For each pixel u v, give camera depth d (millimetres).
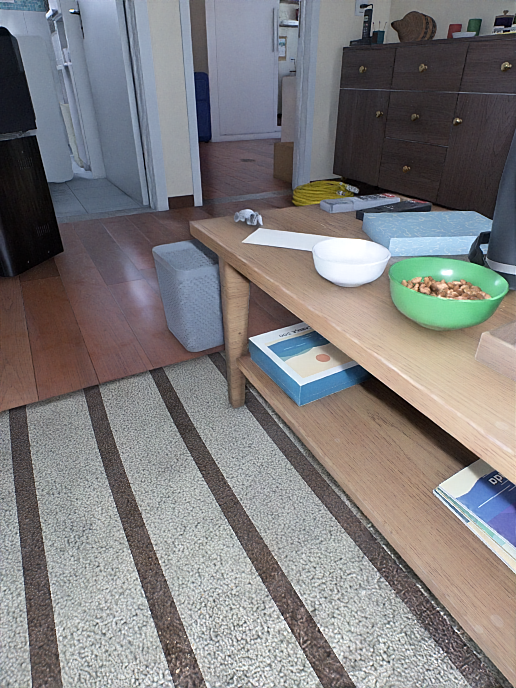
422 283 508
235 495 798
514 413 353
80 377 1120
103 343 1262
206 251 1318
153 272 1722
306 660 573
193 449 896
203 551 704
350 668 565
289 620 615
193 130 2389
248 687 547
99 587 654
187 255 1292
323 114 2714
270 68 5086
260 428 950
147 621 614
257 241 717
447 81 1961
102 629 605
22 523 748
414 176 2252
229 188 3015
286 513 765
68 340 1277
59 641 592
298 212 875
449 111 1988
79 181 3214
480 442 339
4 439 922
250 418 978
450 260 508
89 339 1282
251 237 735
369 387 845
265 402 1026
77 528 739
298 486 815
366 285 569
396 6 2559
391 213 762
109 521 751
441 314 429
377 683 551
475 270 494
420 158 2192
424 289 478
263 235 743
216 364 1162
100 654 578
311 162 2829
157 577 668
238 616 620
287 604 634
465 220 725
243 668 565
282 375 816
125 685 549
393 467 672
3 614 621
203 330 1193
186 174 2490
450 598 503
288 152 3094
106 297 1525
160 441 916
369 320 487
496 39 1732
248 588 653
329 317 493
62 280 1653
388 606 631
